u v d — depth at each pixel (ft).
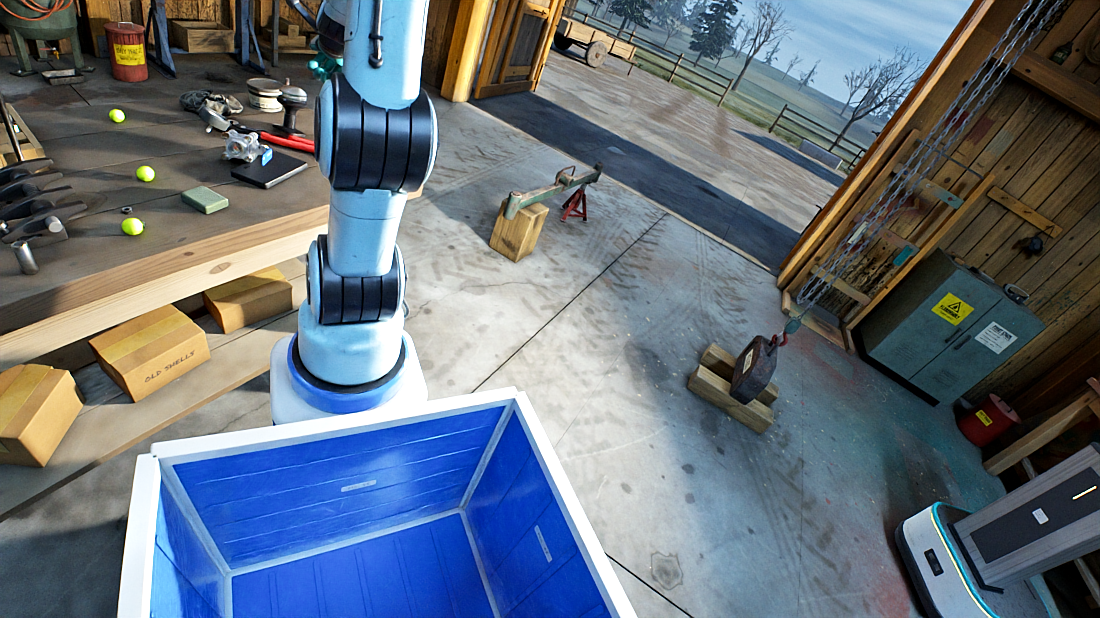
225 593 2.335
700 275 10.009
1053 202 7.786
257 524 2.192
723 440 5.921
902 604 4.657
